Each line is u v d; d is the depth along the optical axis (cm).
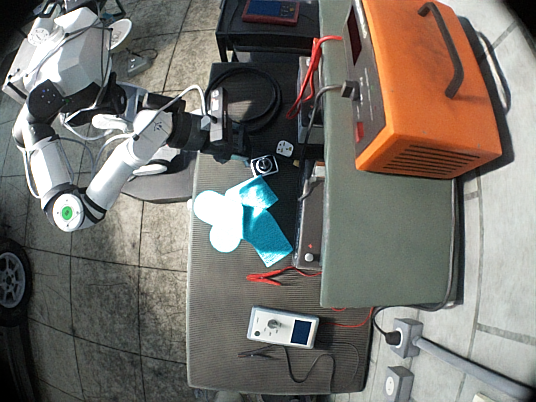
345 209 44.7
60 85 52.6
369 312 86.3
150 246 172.4
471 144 29.4
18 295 147.5
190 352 84.1
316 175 49.9
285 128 93.5
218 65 96.6
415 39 31.2
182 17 196.0
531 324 23.4
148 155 55.5
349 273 43.5
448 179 45.6
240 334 85.2
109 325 165.1
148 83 186.9
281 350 84.7
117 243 172.3
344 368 83.9
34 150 46.2
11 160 179.6
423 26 31.6
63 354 160.3
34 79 46.9
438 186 45.4
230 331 85.3
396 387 54.1
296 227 88.3
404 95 29.8
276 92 94.1
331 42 48.8
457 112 29.7
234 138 92.9
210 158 91.9
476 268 40.0
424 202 45.0
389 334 59.1
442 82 30.3
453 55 26.1
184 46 191.3
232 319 85.8
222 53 102.9
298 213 87.4
